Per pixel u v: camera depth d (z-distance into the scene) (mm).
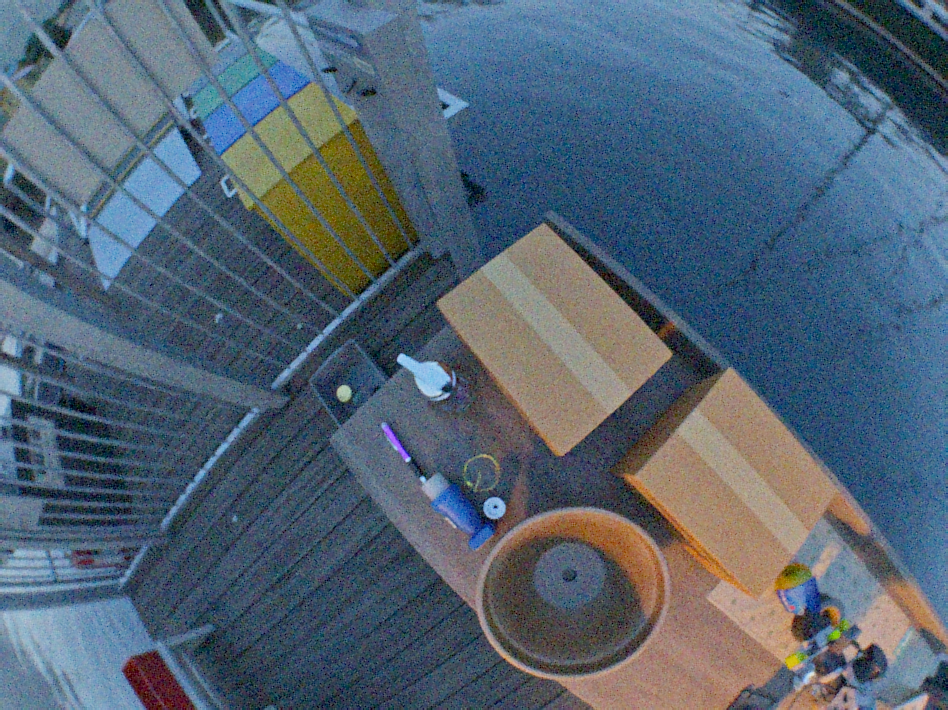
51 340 470
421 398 680
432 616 1253
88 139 367
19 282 331
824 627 393
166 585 1243
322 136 999
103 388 1640
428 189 916
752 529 415
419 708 1100
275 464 1470
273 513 1398
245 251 1853
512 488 623
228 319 1719
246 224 1920
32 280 379
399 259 1757
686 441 461
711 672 480
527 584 551
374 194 1326
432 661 1184
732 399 474
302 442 1499
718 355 595
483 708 1101
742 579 394
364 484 634
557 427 477
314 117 1039
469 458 643
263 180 963
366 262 1570
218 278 1812
